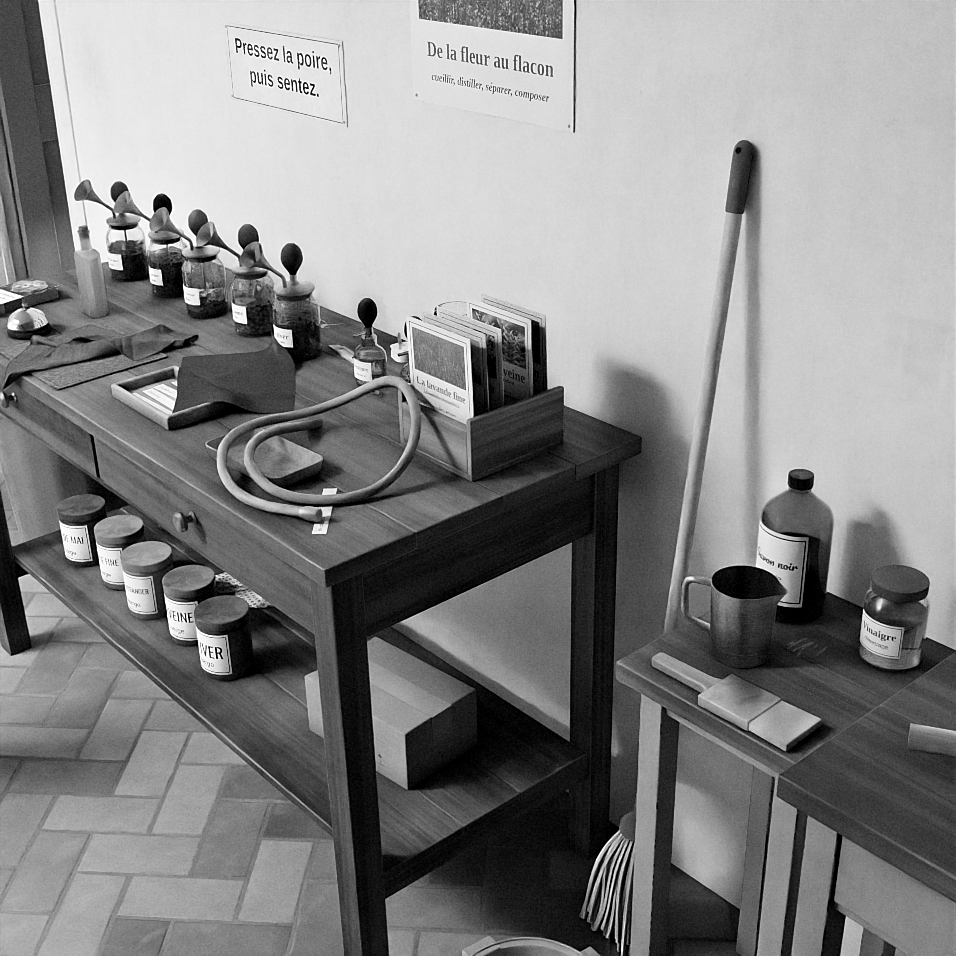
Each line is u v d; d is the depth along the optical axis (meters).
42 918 2.417
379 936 2.188
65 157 3.573
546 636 2.594
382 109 2.480
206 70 2.907
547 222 2.237
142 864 2.540
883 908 1.380
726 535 2.143
